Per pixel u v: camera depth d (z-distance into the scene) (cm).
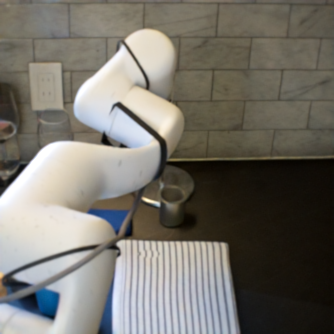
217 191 168.6
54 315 136.1
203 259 149.1
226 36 160.2
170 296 141.1
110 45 159.2
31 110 166.7
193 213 162.1
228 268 147.9
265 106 171.1
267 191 169.2
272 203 165.8
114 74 96.6
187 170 174.6
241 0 155.6
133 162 88.5
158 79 97.8
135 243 150.4
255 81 167.1
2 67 160.0
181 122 96.3
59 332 72.3
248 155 178.6
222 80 166.3
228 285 144.1
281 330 135.8
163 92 103.1
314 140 177.7
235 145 176.7
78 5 153.3
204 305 139.5
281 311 139.6
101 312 77.2
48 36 156.8
